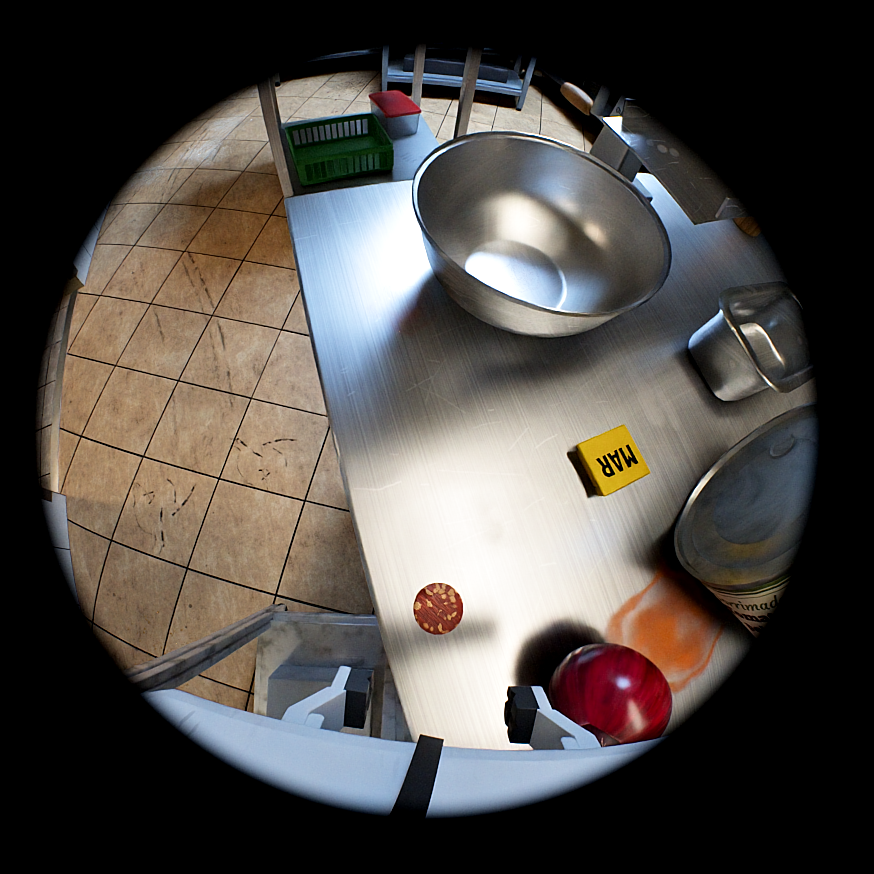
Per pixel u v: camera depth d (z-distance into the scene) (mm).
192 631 939
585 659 183
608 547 249
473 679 213
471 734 201
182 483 1078
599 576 242
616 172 273
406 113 1363
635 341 315
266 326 1298
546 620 229
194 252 1390
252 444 1144
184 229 1428
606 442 257
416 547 237
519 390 285
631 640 228
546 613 230
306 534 1069
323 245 317
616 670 169
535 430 275
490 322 258
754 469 220
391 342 288
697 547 219
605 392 293
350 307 296
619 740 146
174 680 418
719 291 355
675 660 224
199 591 979
